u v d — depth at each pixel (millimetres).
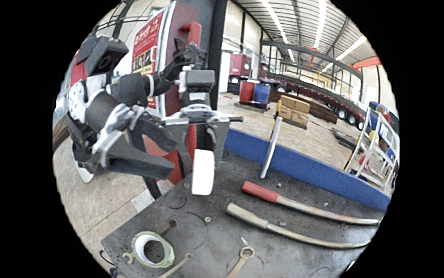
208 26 937
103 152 76
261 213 353
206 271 180
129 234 209
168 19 379
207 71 167
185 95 221
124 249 154
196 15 496
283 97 3971
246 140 564
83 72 558
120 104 116
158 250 204
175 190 404
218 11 828
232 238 277
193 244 248
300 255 199
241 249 239
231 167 542
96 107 85
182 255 212
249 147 569
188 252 224
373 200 204
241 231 298
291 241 252
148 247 200
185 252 222
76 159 111
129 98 340
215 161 201
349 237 163
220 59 1131
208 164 170
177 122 207
